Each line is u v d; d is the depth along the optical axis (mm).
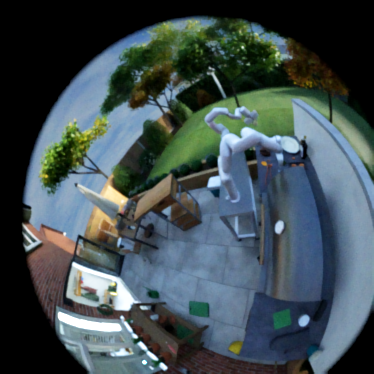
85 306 727
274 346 368
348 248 281
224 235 1947
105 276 2864
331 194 501
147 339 840
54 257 785
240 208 1009
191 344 1104
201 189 2750
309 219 418
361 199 168
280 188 625
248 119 956
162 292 2037
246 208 979
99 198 1771
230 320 1277
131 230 2285
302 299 303
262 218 706
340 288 267
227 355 972
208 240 2060
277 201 633
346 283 222
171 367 588
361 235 170
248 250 1638
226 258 1757
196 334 1069
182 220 2241
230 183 876
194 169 2418
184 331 1254
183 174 2621
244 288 1420
